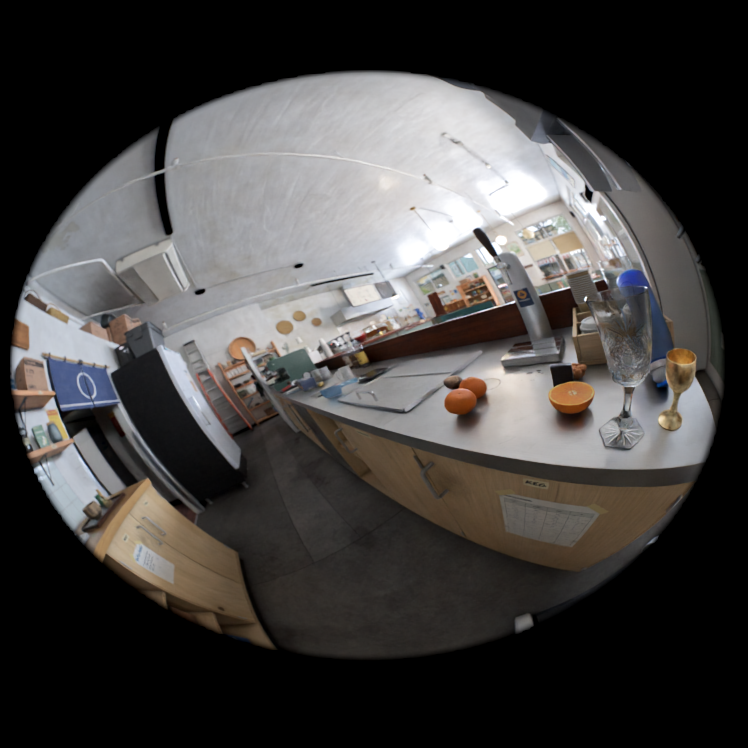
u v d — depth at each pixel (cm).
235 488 178.8
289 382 211.8
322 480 158.6
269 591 38.5
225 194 120.9
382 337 339.0
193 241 169.7
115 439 124.5
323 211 239.5
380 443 56.2
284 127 51.2
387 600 32.6
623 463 8.0
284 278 448.4
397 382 71.8
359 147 110.1
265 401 501.8
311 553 74.1
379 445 57.9
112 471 153.4
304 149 95.0
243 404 453.8
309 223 261.2
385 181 195.7
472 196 273.2
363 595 37.8
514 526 26.9
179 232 137.2
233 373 455.4
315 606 29.8
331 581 49.7
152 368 142.8
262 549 78.9
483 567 38.3
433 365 72.9
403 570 51.3
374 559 63.1
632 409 12.1
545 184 186.6
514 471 20.0
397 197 249.8
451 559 50.1
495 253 40.4
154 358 144.8
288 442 284.4
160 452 132.5
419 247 559.5
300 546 81.3
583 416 18.1
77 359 61.0
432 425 36.6
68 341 48.9
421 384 59.3
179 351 400.5
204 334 438.6
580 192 98.4
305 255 375.0
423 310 955.7
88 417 187.4
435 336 99.1
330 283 638.8
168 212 92.8
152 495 50.7
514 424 25.5
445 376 57.3
